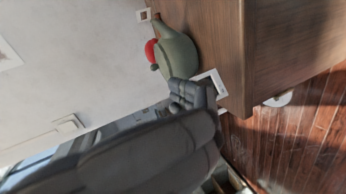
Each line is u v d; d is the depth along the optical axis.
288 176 1.171
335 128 0.717
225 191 2.351
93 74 0.491
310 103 0.781
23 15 0.373
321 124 0.772
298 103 0.844
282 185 1.290
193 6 0.199
